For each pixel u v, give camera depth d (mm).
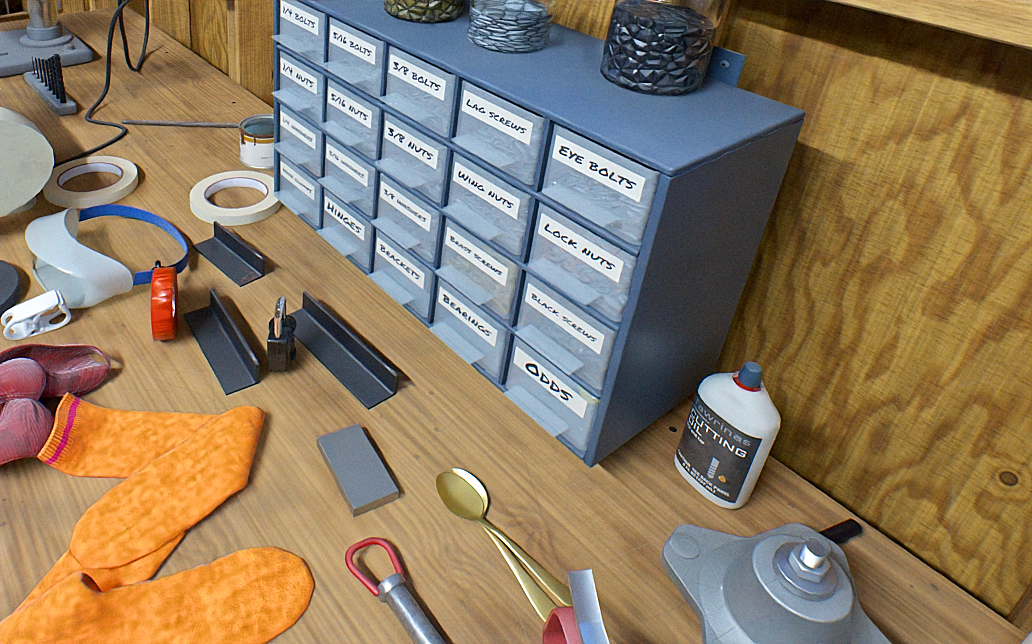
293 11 822
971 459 635
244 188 1054
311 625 523
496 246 641
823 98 663
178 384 719
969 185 590
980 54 565
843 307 691
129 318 800
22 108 1257
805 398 742
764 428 578
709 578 508
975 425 626
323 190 870
